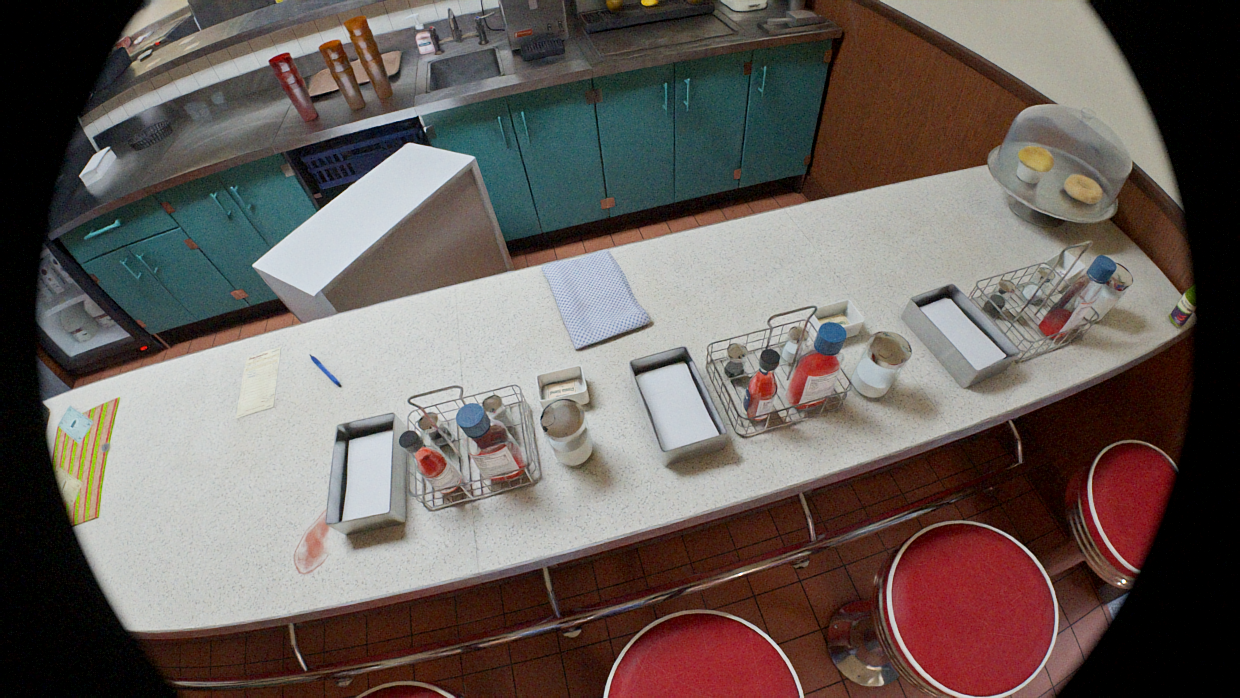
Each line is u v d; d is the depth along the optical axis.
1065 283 0.958
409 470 0.793
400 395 0.968
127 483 0.880
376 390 0.980
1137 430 1.153
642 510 0.785
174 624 0.701
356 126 1.783
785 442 0.835
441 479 0.773
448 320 1.084
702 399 0.891
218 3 4.004
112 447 0.939
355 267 1.494
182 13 3.903
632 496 0.801
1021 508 1.534
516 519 0.793
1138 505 0.893
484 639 1.268
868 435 0.828
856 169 2.183
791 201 2.648
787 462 0.813
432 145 1.963
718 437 0.792
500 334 1.045
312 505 0.833
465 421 0.691
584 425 0.767
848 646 1.330
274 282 1.526
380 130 2.004
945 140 1.631
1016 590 0.843
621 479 0.820
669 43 1.908
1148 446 0.978
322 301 1.428
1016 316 0.923
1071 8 1.013
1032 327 0.923
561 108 1.981
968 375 0.838
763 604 1.457
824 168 2.432
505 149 2.056
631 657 0.859
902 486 1.639
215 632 0.720
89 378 2.307
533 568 0.777
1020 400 0.835
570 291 1.088
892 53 1.744
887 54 1.771
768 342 0.786
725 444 0.843
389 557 0.767
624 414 0.897
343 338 1.079
